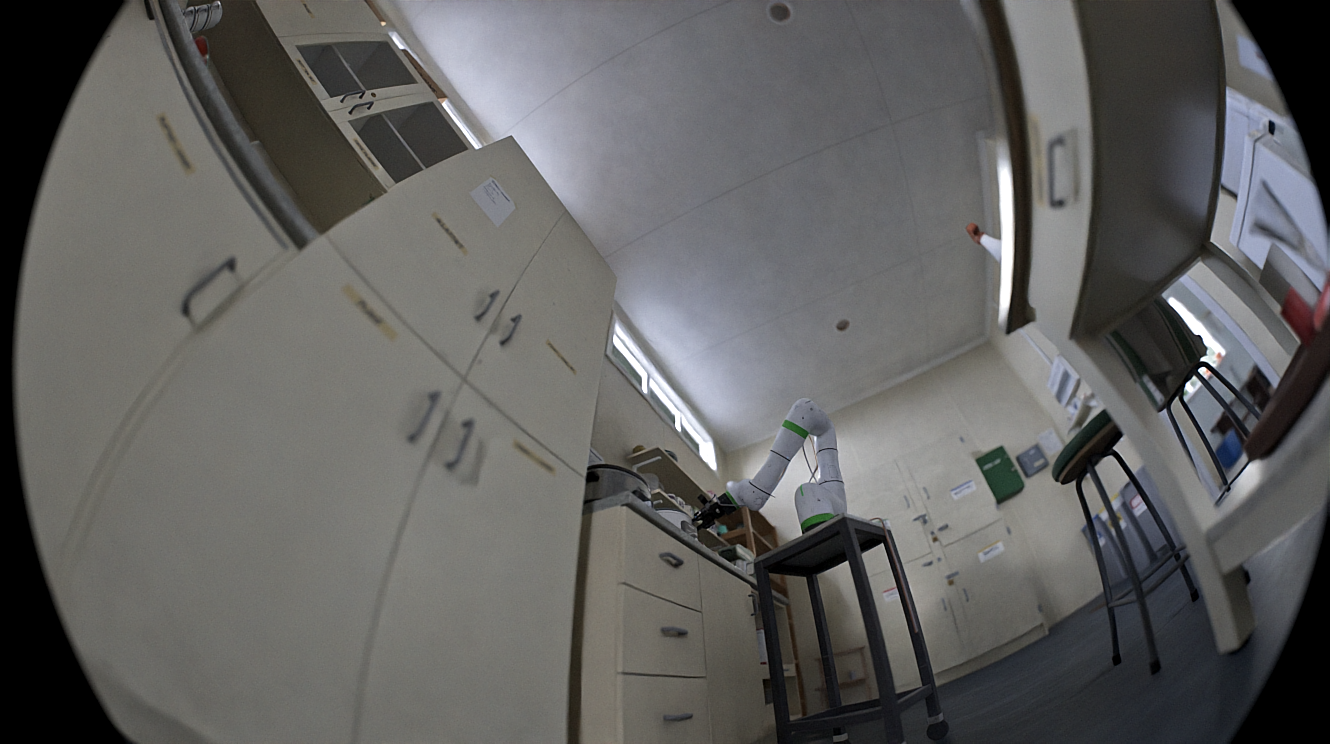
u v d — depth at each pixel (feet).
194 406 0.674
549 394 3.328
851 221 8.516
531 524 2.474
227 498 0.731
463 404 2.352
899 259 9.212
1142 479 3.276
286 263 1.292
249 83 1.368
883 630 6.574
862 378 12.279
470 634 1.600
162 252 0.538
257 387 1.029
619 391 8.419
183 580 0.374
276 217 1.294
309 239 1.470
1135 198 0.854
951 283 9.695
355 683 0.875
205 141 0.684
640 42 5.696
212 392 0.781
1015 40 0.810
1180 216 0.788
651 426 9.218
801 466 12.371
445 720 1.135
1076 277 1.269
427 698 1.141
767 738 3.904
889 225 8.541
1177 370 1.067
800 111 6.734
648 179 7.788
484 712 1.353
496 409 2.638
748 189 8.013
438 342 2.321
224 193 0.910
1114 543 4.207
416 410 1.965
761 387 12.318
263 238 1.215
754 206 8.298
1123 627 1.458
